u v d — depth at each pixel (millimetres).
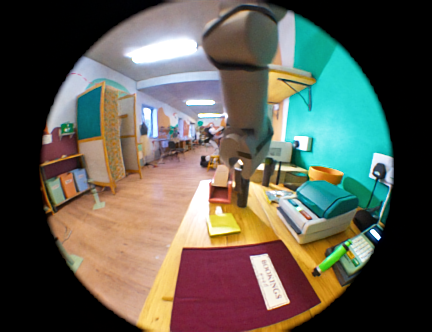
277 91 742
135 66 2210
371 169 223
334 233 213
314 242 217
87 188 1674
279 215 317
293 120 792
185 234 267
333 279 116
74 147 1511
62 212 994
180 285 137
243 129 172
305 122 651
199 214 349
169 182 2506
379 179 189
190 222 311
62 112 1081
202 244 240
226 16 60
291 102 789
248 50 79
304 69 549
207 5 806
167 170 3398
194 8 850
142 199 1752
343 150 379
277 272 154
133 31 1052
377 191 207
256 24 59
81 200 1432
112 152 1733
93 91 1294
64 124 1113
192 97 5422
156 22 1010
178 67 2655
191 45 1751
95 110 1393
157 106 4659
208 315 95
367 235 124
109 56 1466
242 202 378
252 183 595
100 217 1173
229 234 268
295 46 550
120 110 2216
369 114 220
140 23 923
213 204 405
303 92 621
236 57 95
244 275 156
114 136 1777
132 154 2497
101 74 1714
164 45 1677
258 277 150
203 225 302
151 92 3852
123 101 2156
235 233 272
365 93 209
